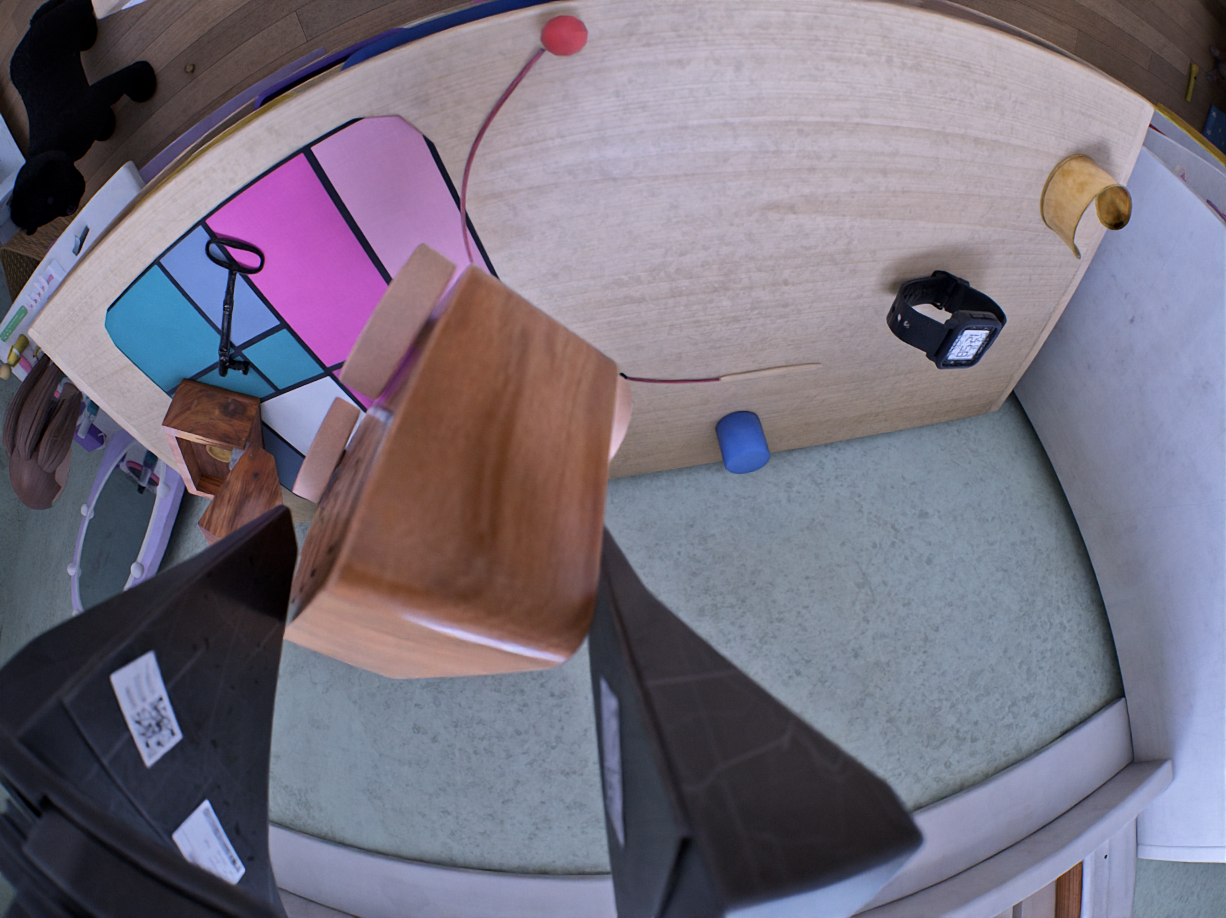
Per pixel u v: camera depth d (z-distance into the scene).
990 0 0.507
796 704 0.304
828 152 0.175
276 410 0.273
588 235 0.208
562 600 0.067
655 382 0.300
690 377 0.303
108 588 0.370
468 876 0.241
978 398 0.359
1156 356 0.193
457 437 0.066
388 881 0.235
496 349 0.079
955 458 0.386
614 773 0.060
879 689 0.298
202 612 0.055
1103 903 0.105
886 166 0.180
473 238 0.199
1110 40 0.437
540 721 0.321
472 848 0.266
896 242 0.219
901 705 0.287
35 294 0.250
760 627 0.340
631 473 0.398
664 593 0.365
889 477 0.388
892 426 0.382
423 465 0.060
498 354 0.078
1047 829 0.176
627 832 0.051
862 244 0.221
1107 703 0.228
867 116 0.158
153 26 0.340
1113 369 0.245
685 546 0.384
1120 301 0.221
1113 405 0.251
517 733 0.317
